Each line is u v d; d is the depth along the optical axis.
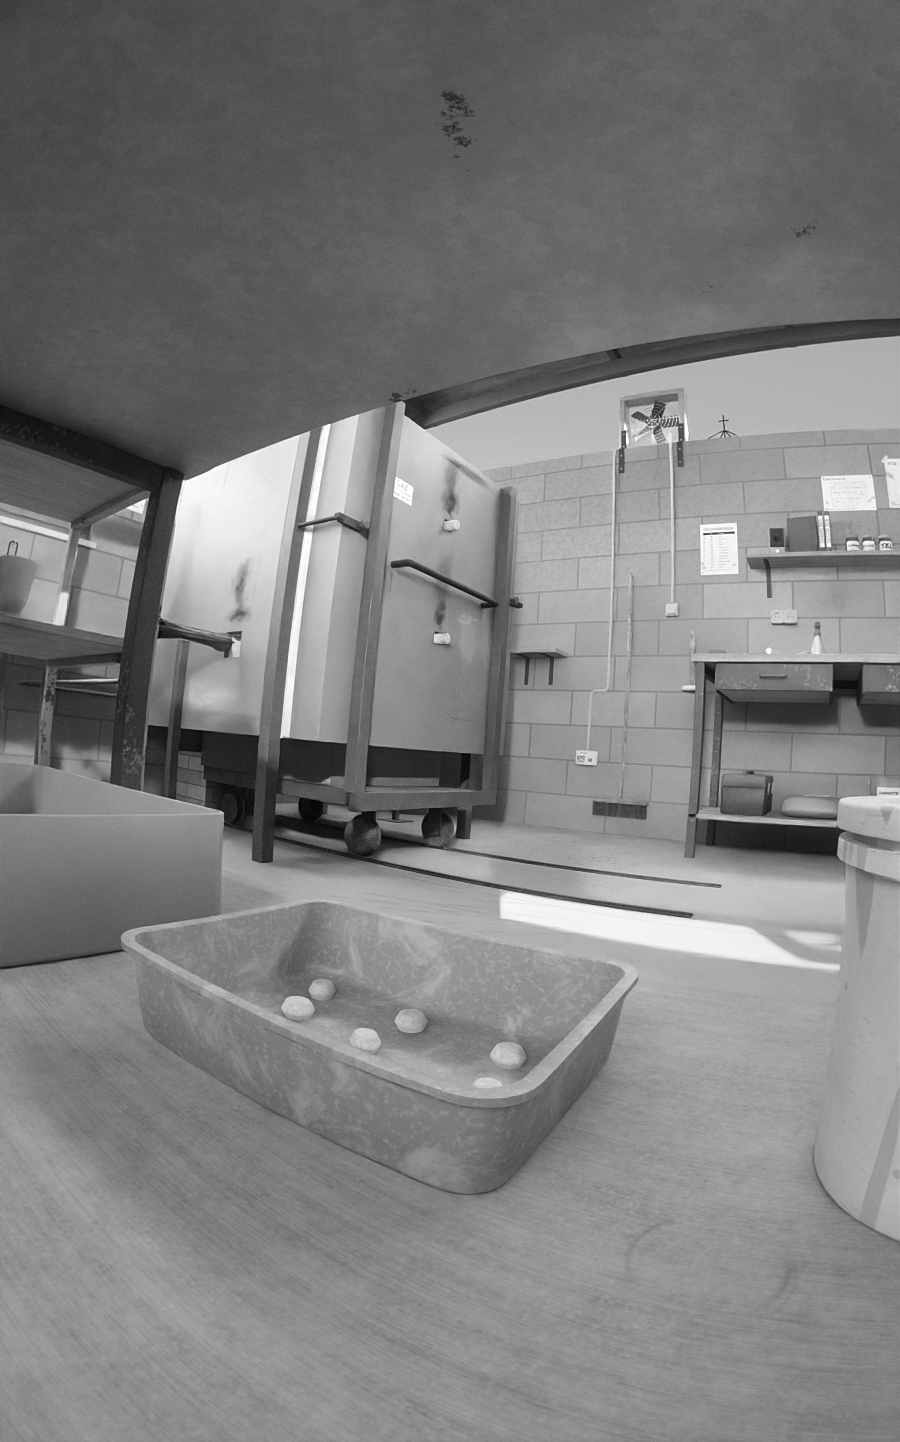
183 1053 0.272
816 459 2.997
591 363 4.001
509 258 0.461
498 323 0.561
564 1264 0.156
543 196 0.382
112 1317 0.096
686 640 3.312
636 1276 0.147
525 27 0.223
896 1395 0.062
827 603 2.925
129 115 0.263
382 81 0.271
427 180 0.370
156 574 0.920
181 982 0.261
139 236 0.402
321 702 1.859
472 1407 0.089
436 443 2.326
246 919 0.385
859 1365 0.081
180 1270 0.127
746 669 2.579
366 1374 0.099
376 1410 0.085
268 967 0.396
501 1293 0.141
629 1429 0.078
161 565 0.927
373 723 2.065
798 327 3.132
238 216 0.399
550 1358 0.110
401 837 2.765
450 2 0.204
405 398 0.722
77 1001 0.310
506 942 0.385
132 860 0.426
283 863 1.900
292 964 0.417
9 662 2.255
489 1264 0.156
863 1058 0.178
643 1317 0.125
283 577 1.944
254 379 0.673
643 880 2.063
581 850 2.736
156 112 0.268
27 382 0.614
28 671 2.339
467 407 4.364
